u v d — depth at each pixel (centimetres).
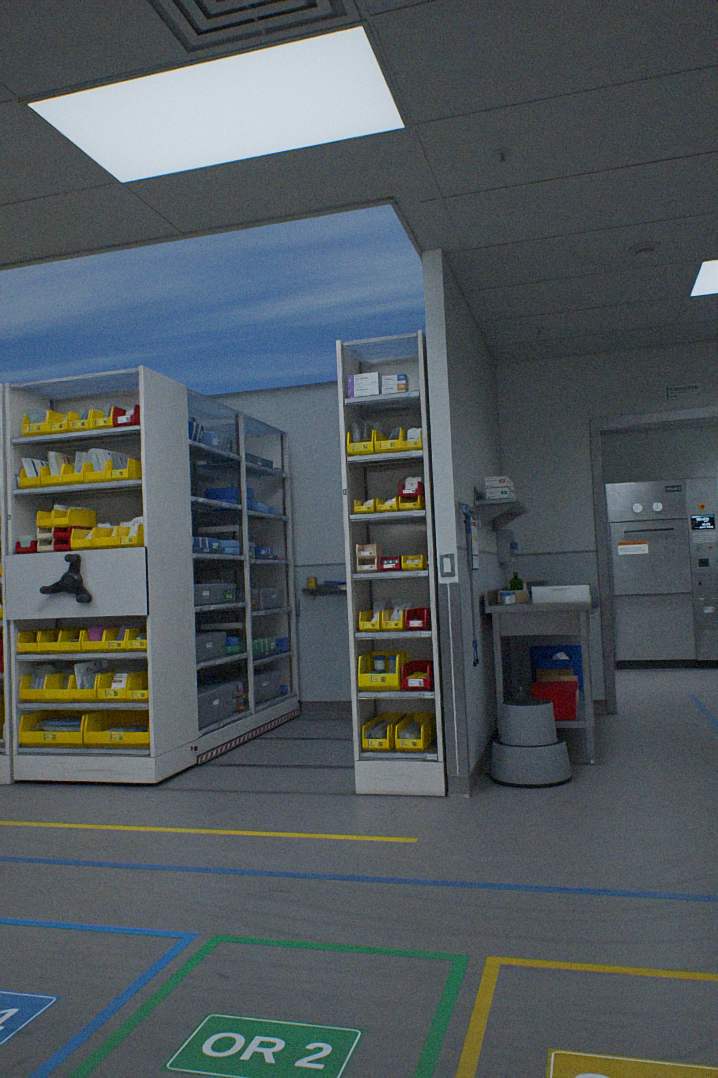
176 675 472.4
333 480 675.2
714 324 564.2
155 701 448.3
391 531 459.7
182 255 407.1
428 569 446.3
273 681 625.4
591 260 437.4
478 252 419.6
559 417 628.1
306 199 353.1
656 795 385.5
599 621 614.1
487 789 409.9
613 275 461.2
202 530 592.1
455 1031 193.4
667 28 251.6
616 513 869.7
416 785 404.8
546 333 567.6
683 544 851.3
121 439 493.6
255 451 680.6
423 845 328.7
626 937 238.6
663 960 223.6
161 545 464.4
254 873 305.3
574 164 333.2
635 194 362.4
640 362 613.7
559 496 625.7
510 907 263.8
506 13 241.6
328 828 357.0
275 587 671.0
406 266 434.6
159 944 248.0
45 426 473.9
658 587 856.2
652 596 865.6
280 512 660.5
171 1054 189.1
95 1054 190.4
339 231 387.4
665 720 572.4
